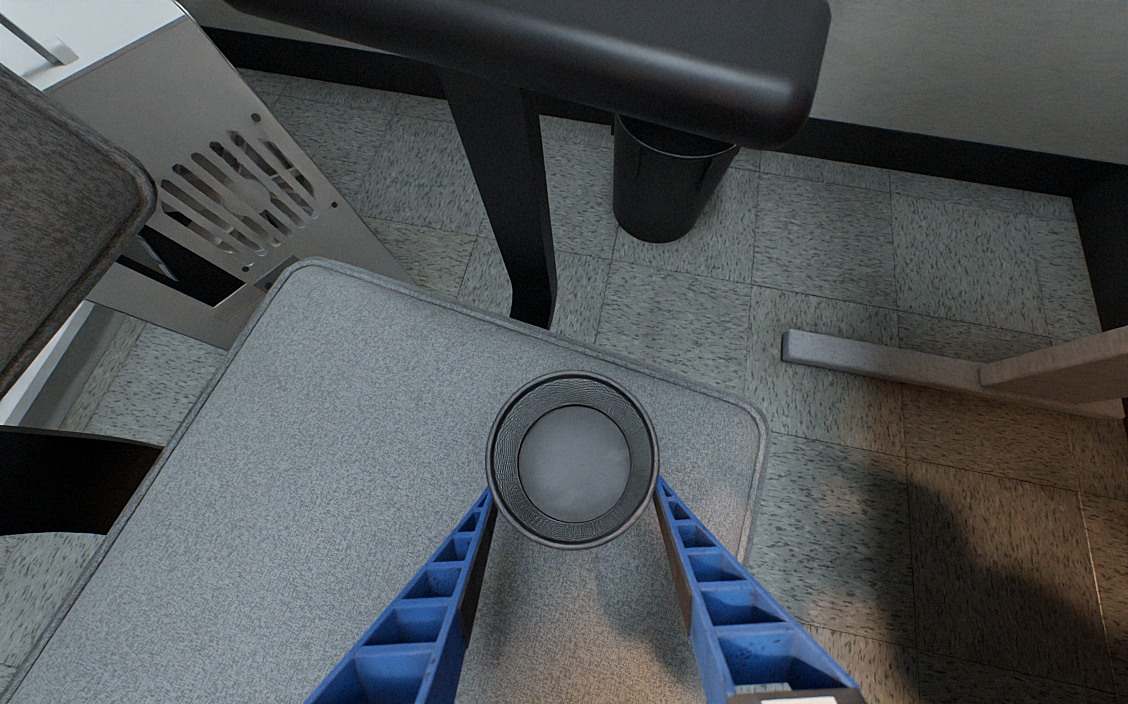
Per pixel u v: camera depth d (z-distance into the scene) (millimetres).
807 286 841
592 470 272
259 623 248
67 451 288
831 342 759
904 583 666
